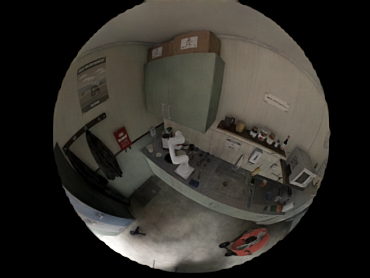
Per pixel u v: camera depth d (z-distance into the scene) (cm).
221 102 86.0
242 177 102.4
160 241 59.2
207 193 82.3
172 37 55.1
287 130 53.3
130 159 111.1
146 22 16.8
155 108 98.0
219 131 104.9
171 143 84.8
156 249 38.2
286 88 37.7
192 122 79.1
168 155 115.8
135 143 113.2
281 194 50.2
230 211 86.4
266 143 65.6
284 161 62.5
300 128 39.5
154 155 120.6
